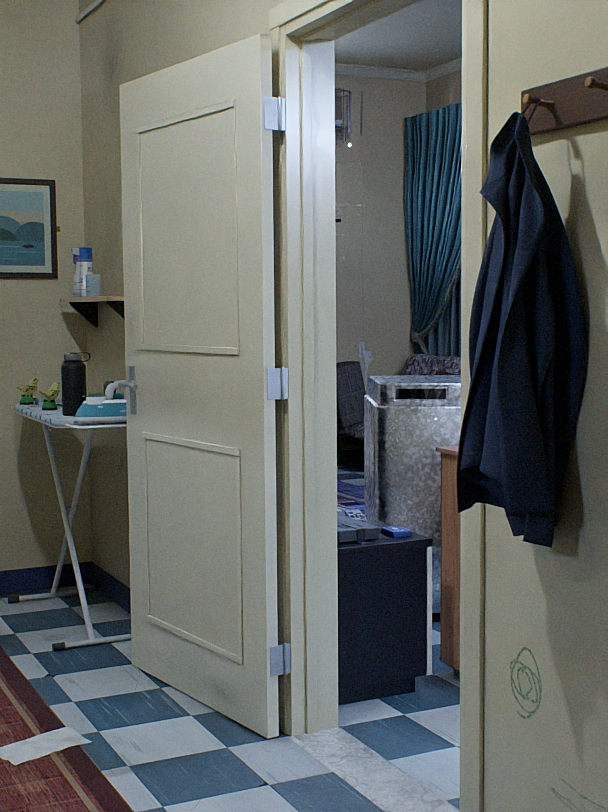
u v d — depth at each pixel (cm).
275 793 306.4
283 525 343.4
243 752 334.8
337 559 366.6
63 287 527.2
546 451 217.8
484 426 221.5
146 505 398.0
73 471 535.6
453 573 393.8
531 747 239.5
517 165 218.0
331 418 344.4
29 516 528.1
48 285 524.2
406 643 380.3
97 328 516.8
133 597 411.5
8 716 365.2
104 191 497.6
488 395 221.3
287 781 314.1
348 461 951.2
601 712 219.1
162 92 373.4
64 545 491.0
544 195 218.5
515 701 243.8
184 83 361.5
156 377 387.8
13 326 518.6
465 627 257.4
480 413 221.3
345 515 420.0
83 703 377.5
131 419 404.9
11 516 524.5
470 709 257.0
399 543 375.7
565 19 219.4
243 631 350.8
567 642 227.3
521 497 214.9
